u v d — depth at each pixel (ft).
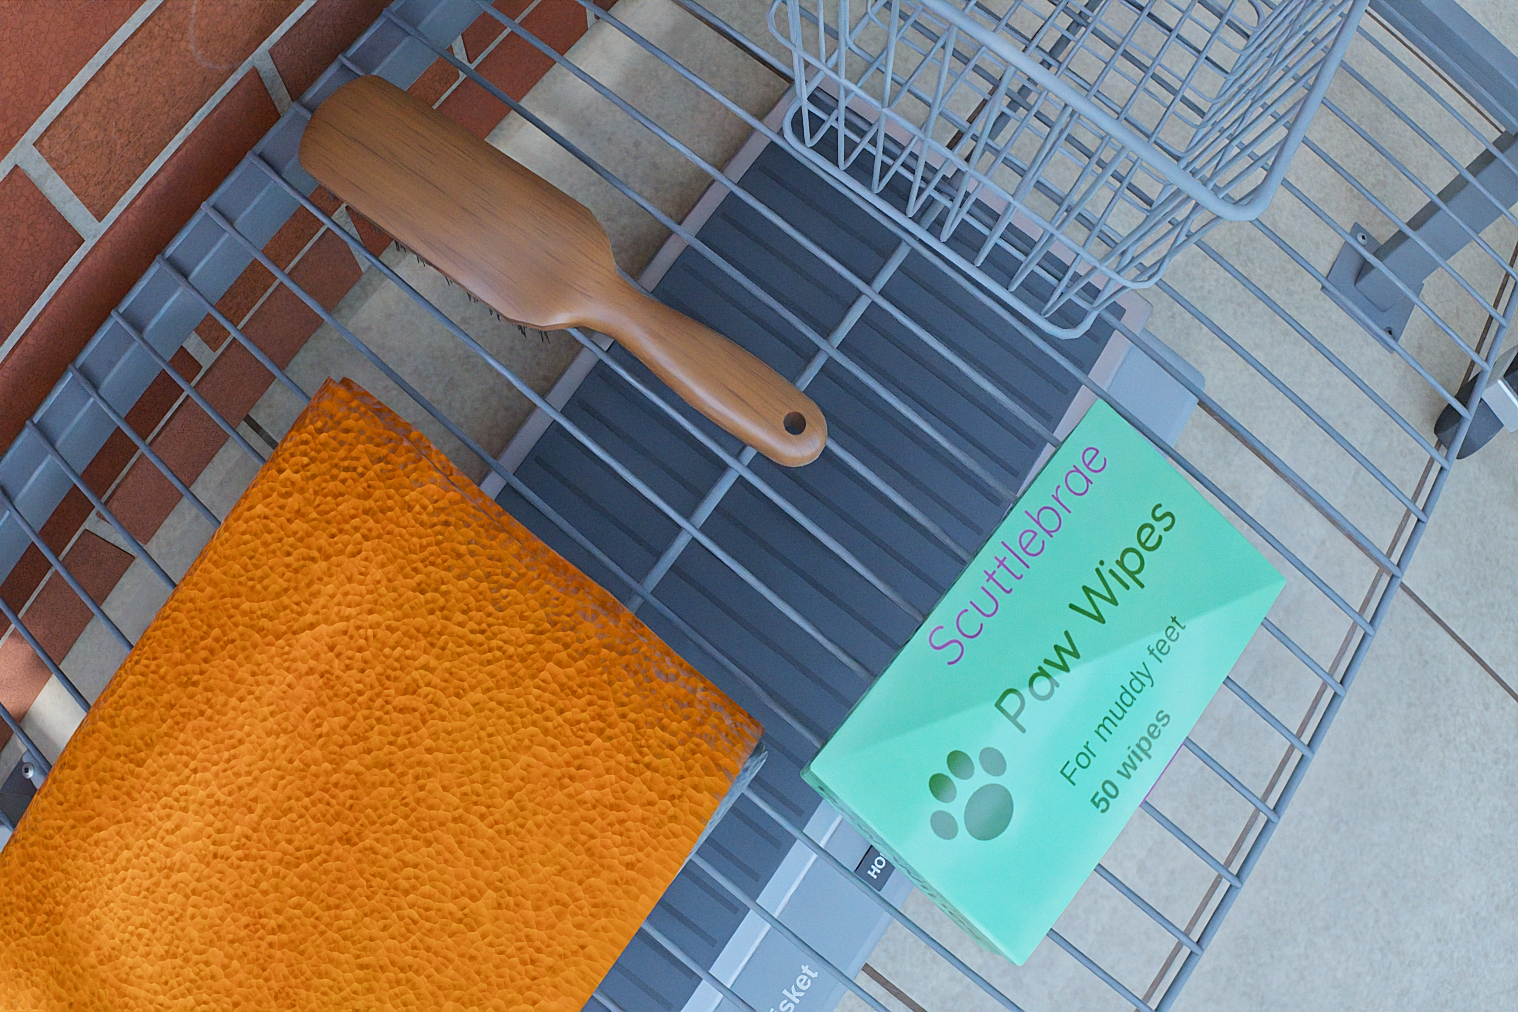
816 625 2.043
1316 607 2.253
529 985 1.196
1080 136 2.476
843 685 2.021
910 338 2.179
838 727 1.330
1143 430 1.498
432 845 1.216
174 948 1.170
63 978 1.150
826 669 2.026
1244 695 1.421
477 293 1.375
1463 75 1.697
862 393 2.148
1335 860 2.132
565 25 2.344
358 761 1.233
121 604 2.118
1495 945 2.101
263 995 1.165
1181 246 1.240
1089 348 2.197
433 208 1.386
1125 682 1.253
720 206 2.222
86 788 1.211
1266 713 1.416
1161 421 2.210
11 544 1.440
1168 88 1.633
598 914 1.215
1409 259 2.229
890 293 2.199
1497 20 2.690
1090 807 1.219
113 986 1.150
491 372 2.270
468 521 1.316
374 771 1.231
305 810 1.218
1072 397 2.171
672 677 1.277
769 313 2.175
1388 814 2.158
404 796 1.227
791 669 2.022
